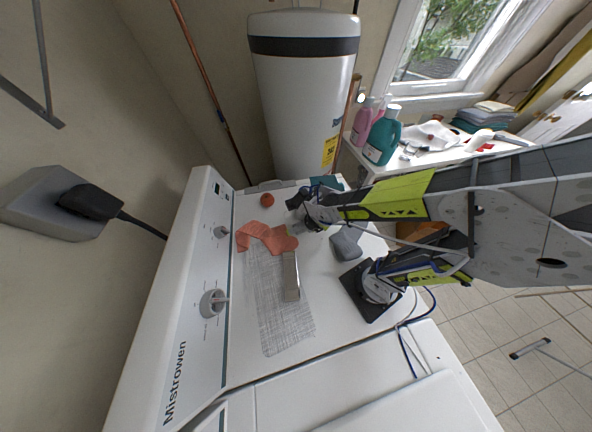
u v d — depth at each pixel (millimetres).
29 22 297
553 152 101
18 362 213
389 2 663
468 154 938
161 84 673
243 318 394
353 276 447
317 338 370
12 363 209
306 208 314
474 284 1272
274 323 386
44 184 245
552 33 946
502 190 100
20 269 230
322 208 276
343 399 310
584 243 89
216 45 635
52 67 317
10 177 238
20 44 279
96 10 441
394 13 693
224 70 703
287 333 374
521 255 114
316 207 282
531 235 103
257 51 464
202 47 630
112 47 468
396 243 1494
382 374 333
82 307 286
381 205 173
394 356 351
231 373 332
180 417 227
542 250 104
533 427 821
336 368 338
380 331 381
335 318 395
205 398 269
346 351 356
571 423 830
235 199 659
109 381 302
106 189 369
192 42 584
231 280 448
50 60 316
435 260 174
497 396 888
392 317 398
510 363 976
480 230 122
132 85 513
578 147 94
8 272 220
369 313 390
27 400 214
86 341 282
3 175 233
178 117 753
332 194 312
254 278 454
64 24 354
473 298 1207
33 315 233
